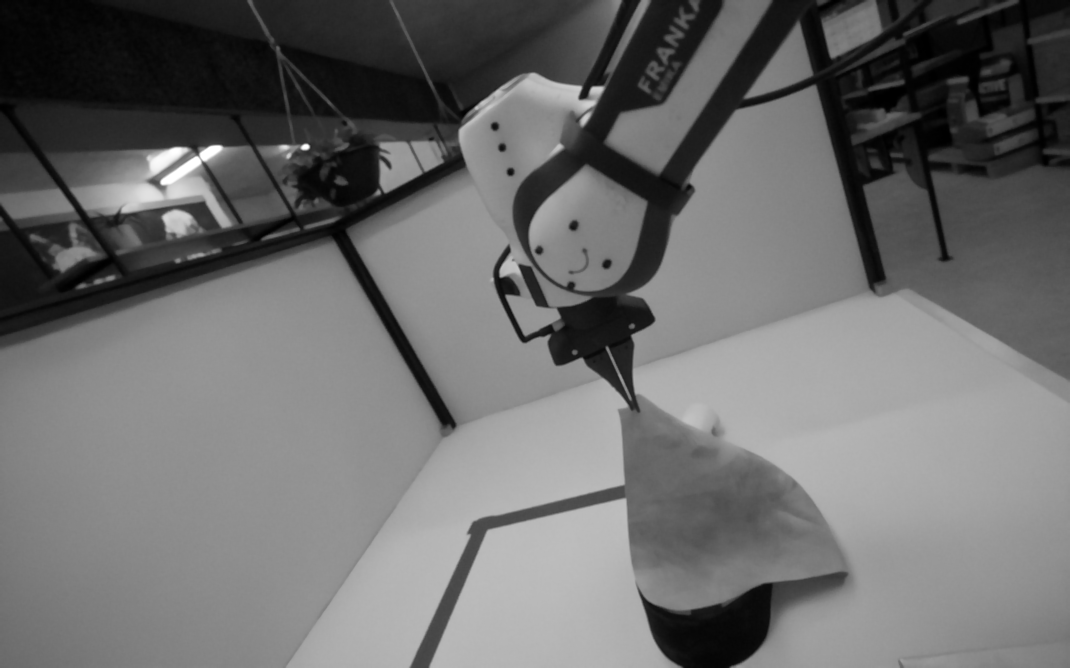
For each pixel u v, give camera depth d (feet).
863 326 3.456
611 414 3.901
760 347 3.832
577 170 0.862
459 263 4.474
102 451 2.405
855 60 1.152
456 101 24.589
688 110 0.754
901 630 1.640
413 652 2.511
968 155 13.053
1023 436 2.104
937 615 1.634
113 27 9.182
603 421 3.854
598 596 2.320
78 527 2.230
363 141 6.468
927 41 17.014
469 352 4.809
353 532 3.613
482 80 23.970
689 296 4.192
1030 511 1.808
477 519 3.371
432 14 16.061
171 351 2.863
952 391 2.522
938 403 2.489
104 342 2.569
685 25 0.693
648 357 4.475
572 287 0.987
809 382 3.133
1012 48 12.829
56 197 15.554
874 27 8.516
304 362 3.727
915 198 13.610
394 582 3.130
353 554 3.548
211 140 12.056
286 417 3.421
